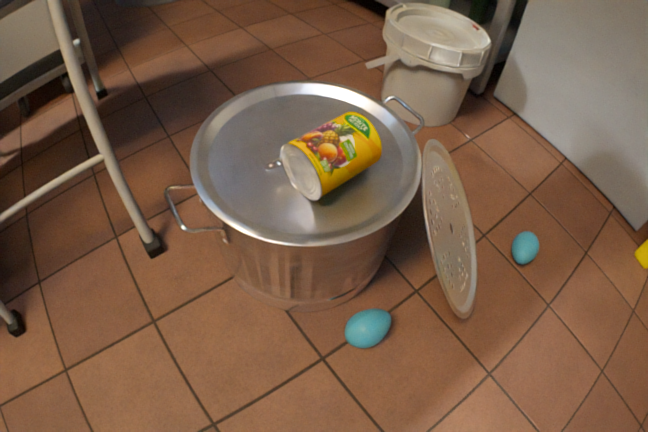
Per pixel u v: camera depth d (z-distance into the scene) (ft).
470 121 3.063
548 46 2.473
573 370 1.809
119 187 1.859
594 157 2.589
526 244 2.127
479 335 1.971
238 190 1.561
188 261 2.165
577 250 2.335
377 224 1.445
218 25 3.891
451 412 1.714
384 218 1.462
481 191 2.598
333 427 1.667
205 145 1.679
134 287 2.038
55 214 2.294
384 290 2.125
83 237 2.205
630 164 2.269
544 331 1.975
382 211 1.520
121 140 2.736
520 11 3.544
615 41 1.889
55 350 1.740
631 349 1.850
